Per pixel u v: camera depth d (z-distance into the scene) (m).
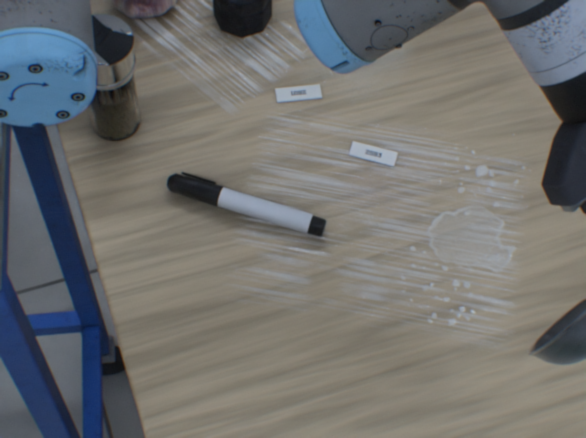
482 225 0.910
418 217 0.912
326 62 0.671
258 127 0.952
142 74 0.977
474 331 0.862
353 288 0.878
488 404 0.833
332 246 0.896
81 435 1.716
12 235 1.887
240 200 0.894
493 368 0.847
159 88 0.970
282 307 0.868
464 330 0.862
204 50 0.992
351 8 0.647
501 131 0.957
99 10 1.011
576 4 0.618
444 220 0.911
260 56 0.990
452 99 0.972
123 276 0.878
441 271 0.888
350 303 0.871
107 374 1.762
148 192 0.917
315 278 0.881
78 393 1.750
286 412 0.825
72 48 0.630
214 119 0.955
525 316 0.870
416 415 0.827
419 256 0.894
